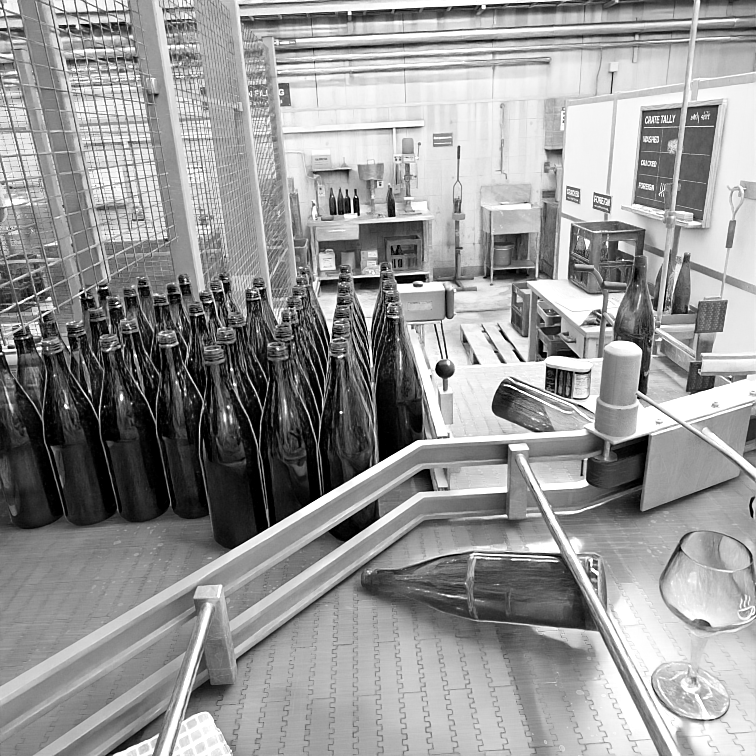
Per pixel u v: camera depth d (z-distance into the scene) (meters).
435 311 1.488
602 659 0.722
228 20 2.317
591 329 2.996
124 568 0.920
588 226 3.833
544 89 7.076
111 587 0.881
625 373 0.877
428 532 0.966
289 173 7.303
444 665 0.725
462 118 7.155
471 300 6.703
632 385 0.885
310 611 0.818
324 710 0.676
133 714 0.659
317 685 0.707
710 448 0.992
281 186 3.636
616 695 0.676
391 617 0.801
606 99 4.032
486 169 7.372
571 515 0.990
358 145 7.219
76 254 0.976
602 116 4.116
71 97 1.011
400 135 7.197
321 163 7.146
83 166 1.041
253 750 0.636
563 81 7.053
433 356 5.101
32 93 3.475
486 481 1.097
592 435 0.944
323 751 0.631
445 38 6.721
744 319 2.702
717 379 1.368
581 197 4.594
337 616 0.807
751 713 0.647
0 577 0.914
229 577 0.719
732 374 1.229
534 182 7.449
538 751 0.620
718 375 1.234
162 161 1.482
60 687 0.589
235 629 0.726
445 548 0.927
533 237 7.690
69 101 1.003
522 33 6.725
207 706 0.688
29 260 3.830
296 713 0.674
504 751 0.621
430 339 5.523
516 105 7.127
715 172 2.835
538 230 7.065
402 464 0.927
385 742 0.637
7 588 0.890
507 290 7.035
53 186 3.657
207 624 0.630
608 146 4.048
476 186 7.440
